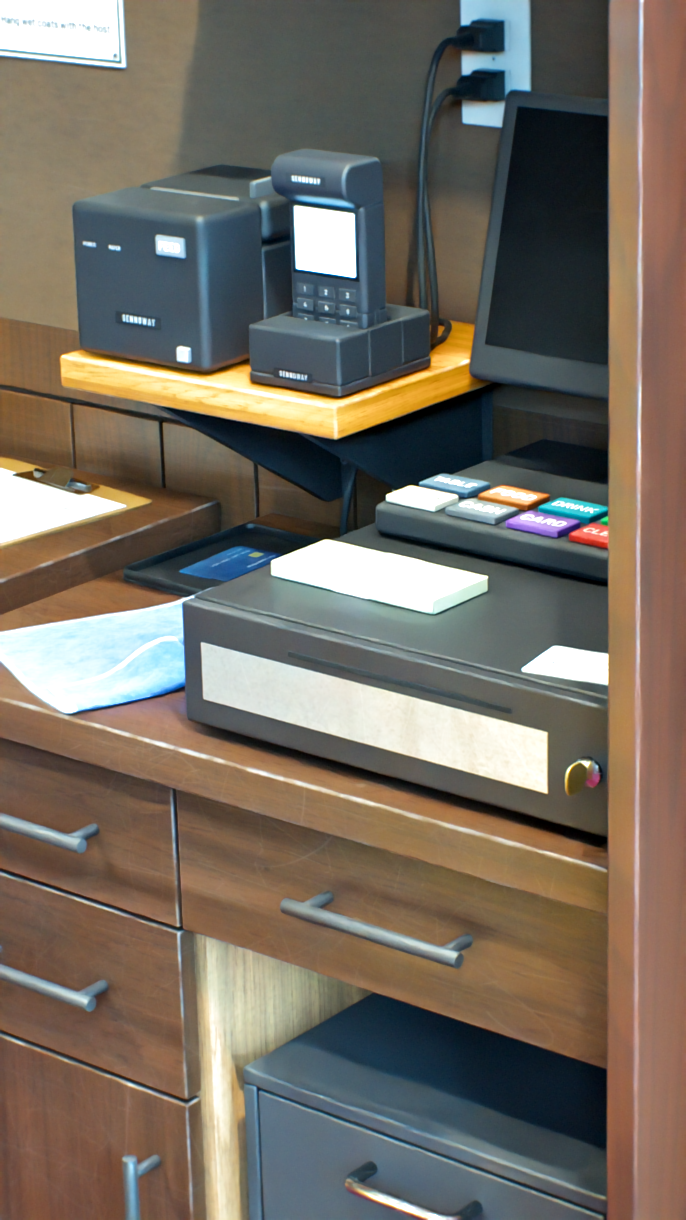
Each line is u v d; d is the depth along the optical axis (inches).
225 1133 96.10
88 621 100.36
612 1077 78.24
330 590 89.84
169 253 96.79
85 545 108.53
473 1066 93.94
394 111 103.30
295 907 87.47
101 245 98.69
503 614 87.46
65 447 117.97
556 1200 87.42
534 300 94.93
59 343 116.62
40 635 99.17
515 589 89.53
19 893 97.34
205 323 96.96
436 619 87.19
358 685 85.80
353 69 103.93
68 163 113.71
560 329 94.37
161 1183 96.77
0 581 105.08
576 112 93.73
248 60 106.78
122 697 93.11
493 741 83.19
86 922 95.66
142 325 98.52
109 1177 98.34
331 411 93.99
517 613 87.52
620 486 72.95
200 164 109.54
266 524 110.32
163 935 93.54
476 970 85.62
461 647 84.93
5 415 119.63
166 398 98.32
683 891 77.85
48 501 113.24
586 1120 90.50
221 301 97.26
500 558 91.66
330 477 108.68
